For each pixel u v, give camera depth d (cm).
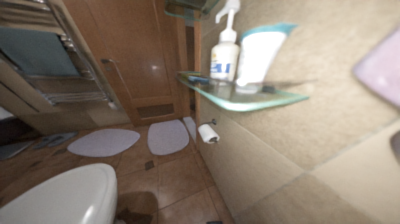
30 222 28.6
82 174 41.8
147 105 125.5
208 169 80.8
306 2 13.4
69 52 88.0
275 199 25.1
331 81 12.8
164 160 88.0
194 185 69.5
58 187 37.1
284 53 16.9
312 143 16.0
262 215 31.1
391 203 10.8
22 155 90.2
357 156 12.2
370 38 10.0
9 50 70.7
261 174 27.7
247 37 11.5
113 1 71.6
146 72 105.2
